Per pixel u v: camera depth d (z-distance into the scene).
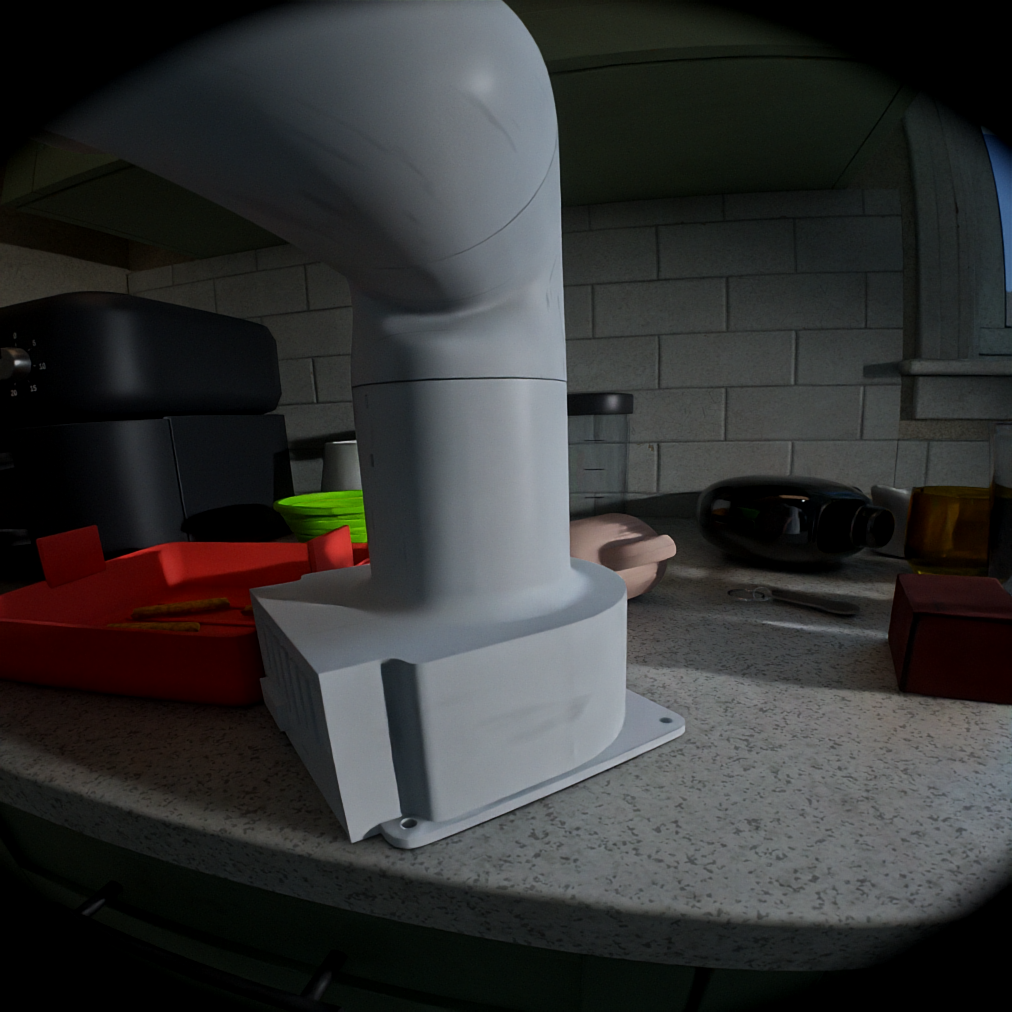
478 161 0.103
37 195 0.508
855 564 0.483
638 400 0.714
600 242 0.677
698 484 0.721
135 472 0.474
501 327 0.188
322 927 0.229
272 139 0.092
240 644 0.247
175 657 0.253
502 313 0.192
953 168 0.554
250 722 0.252
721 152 0.516
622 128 0.470
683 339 0.683
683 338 0.683
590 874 0.158
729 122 0.453
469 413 0.185
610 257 0.679
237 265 0.800
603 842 0.172
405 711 0.171
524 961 0.204
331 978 0.205
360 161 0.096
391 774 0.176
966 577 0.292
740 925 0.137
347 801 0.169
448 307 0.191
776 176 0.571
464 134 0.096
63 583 0.349
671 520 0.716
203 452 0.541
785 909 0.138
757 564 0.496
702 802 0.189
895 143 0.574
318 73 0.084
